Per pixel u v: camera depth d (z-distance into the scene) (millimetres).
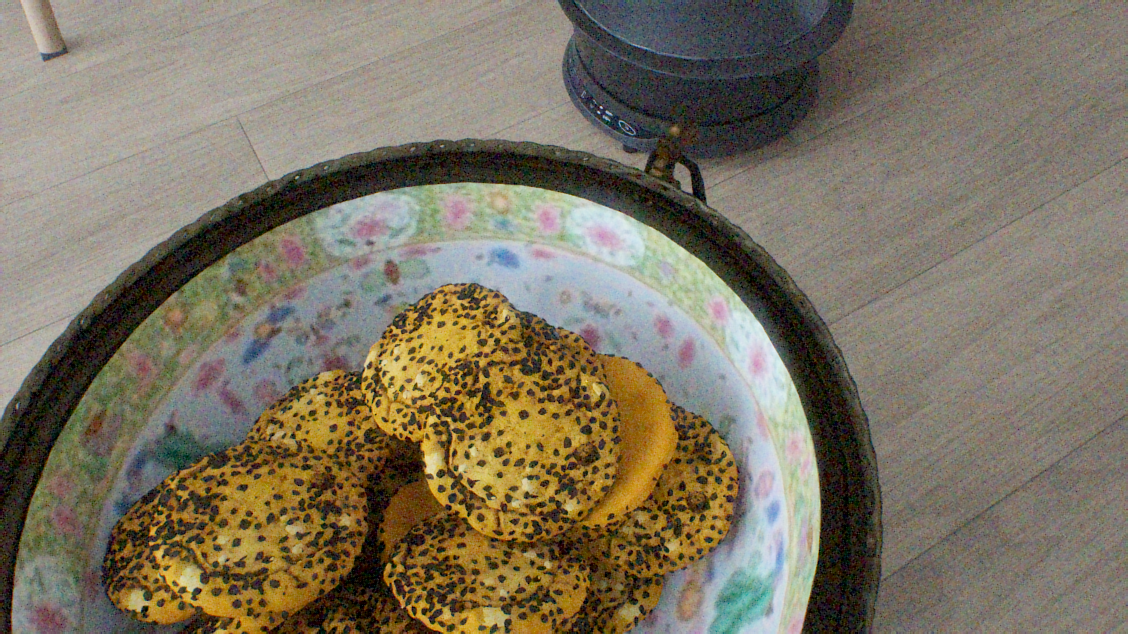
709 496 434
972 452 627
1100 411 641
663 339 498
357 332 540
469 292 456
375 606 398
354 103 910
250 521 373
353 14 1009
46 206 842
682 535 430
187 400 477
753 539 430
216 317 479
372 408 440
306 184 484
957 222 761
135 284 446
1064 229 749
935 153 815
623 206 462
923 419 646
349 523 388
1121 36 904
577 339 449
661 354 503
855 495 349
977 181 790
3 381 716
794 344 400
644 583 451
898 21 941
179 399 472
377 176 489
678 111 761
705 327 465
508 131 868
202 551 359
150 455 457
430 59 948
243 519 372
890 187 791
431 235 517
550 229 503
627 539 438
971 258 736
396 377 438
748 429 446
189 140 889
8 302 769
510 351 395
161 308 449
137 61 978
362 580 469
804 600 348
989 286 717
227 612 347
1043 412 643
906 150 819
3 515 373
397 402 432
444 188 493
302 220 483
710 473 438
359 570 472
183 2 1046
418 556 390
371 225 504
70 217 830
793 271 738
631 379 437
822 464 362
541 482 393
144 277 449
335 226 496
